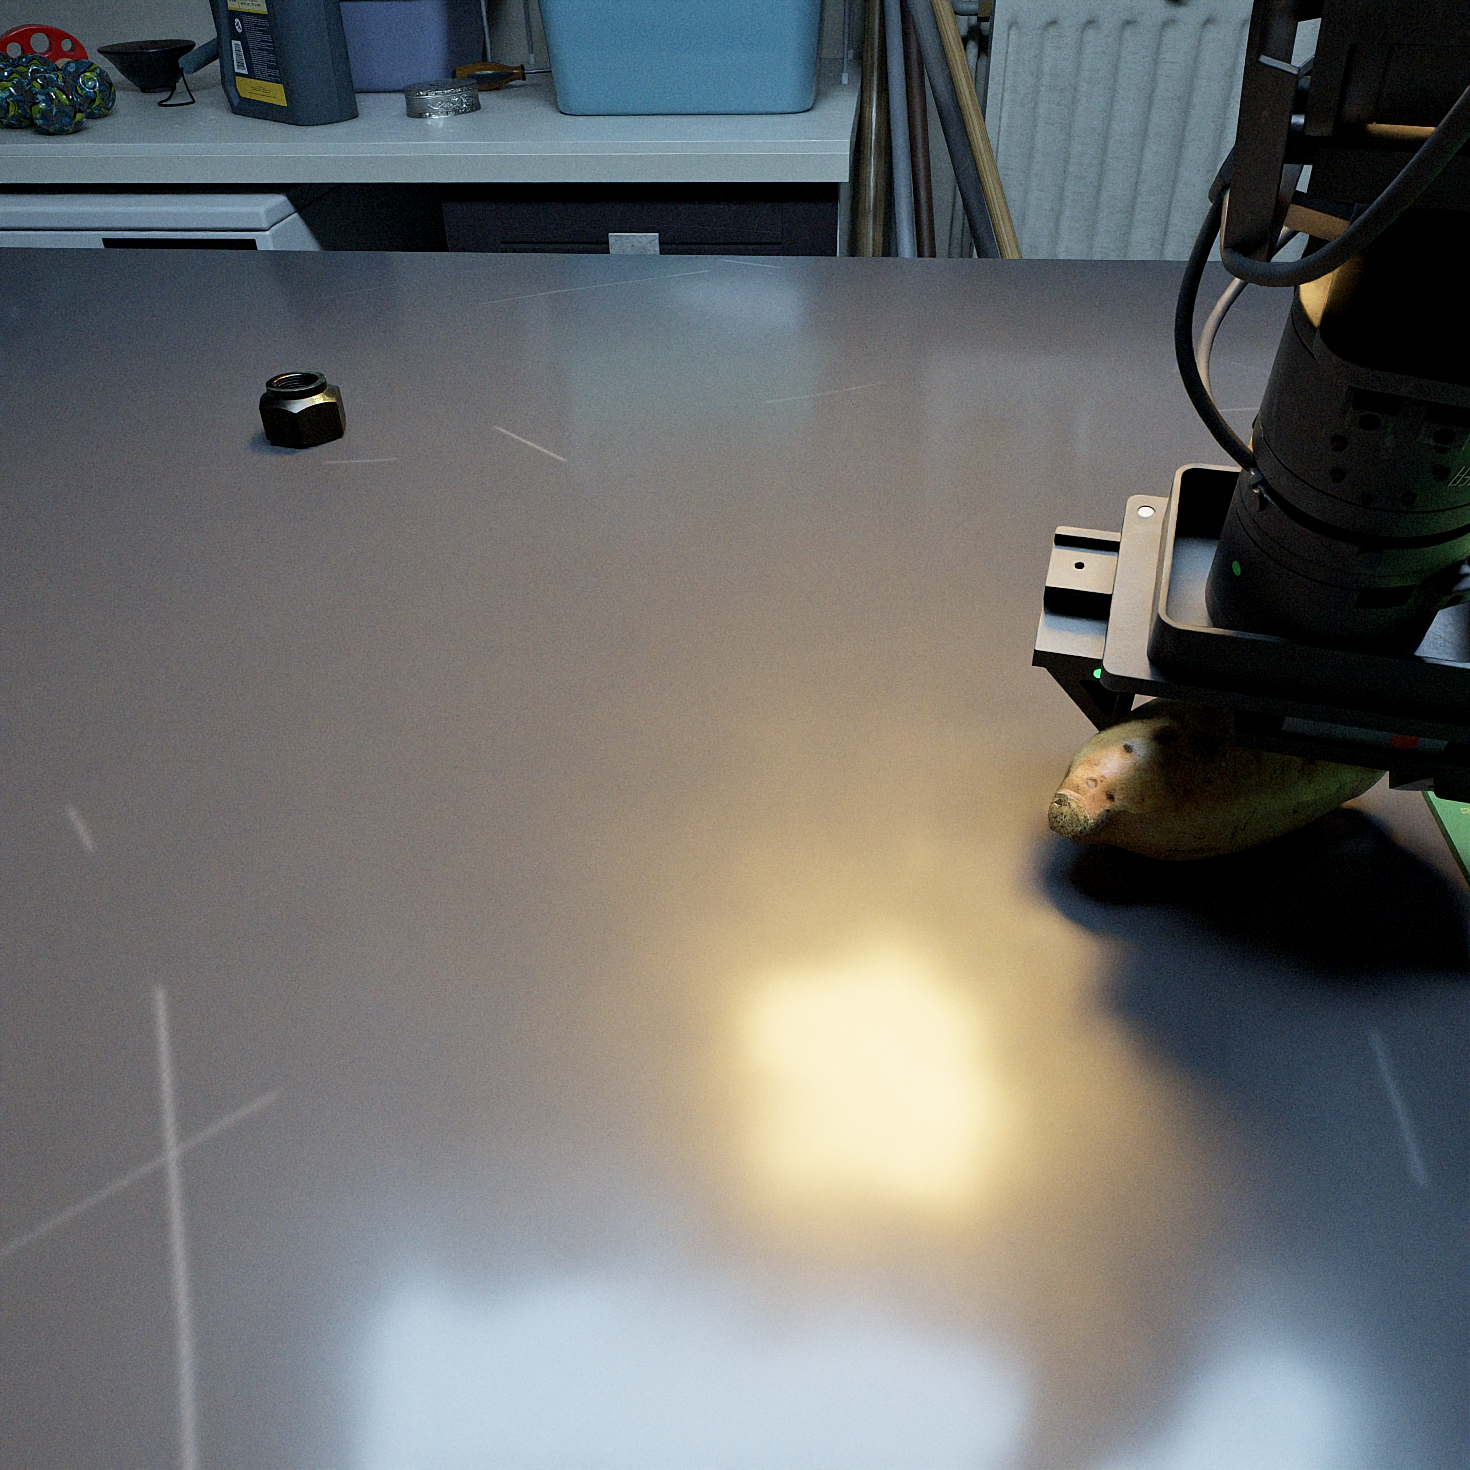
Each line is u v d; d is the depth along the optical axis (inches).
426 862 15.39
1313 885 14.65
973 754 16.90
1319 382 10.21
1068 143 65.72
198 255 39.16
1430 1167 11.55
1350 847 15.17
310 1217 11.43
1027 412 26.79
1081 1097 12.29
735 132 51.84
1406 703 12.33
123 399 28.88
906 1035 12.98
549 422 27.04
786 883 14.91
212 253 39.31
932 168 71.41
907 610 20.09
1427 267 10.02
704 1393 10.04
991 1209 11.31
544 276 36.23
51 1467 9.71
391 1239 11.22
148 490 24.68
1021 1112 12.16
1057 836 15.48
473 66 61.55
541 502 23.75
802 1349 10.31
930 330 31.39
